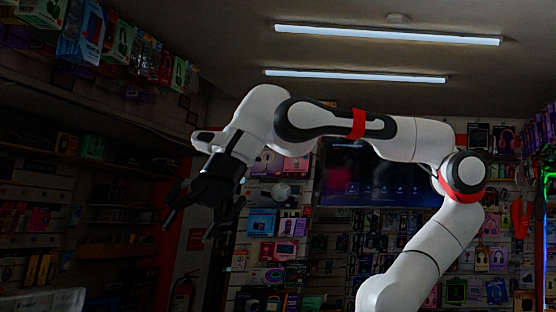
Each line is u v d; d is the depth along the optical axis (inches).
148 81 144.63
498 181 256.08
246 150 54.16
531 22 132.08
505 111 227.48
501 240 252.09
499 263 246.26
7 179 160.62
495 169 252.66
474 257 249.20
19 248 177.06
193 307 239.98
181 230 245.43
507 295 247.56
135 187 236.22
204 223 246.96
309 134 53.78
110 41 124.73
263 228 197.31
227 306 195.93
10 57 129.34
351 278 241.51
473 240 250.65
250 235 196.34
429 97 205.87
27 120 164.52
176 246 243.86
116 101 167.74
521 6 122.96
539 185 230.47
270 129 56.35
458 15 128.55
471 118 239.05
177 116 203.49
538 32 138.50
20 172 174.31
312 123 53.86
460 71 172.57
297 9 127.00
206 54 159.98
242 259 196.32
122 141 214.35
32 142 166.97
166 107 196.01
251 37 145.63
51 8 107.38
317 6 125.08
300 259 201.33
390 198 202.14
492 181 256.42
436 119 237.18
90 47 118.49
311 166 208.90
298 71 171.93
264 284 196.07
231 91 200.55
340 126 55.24
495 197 252.45
